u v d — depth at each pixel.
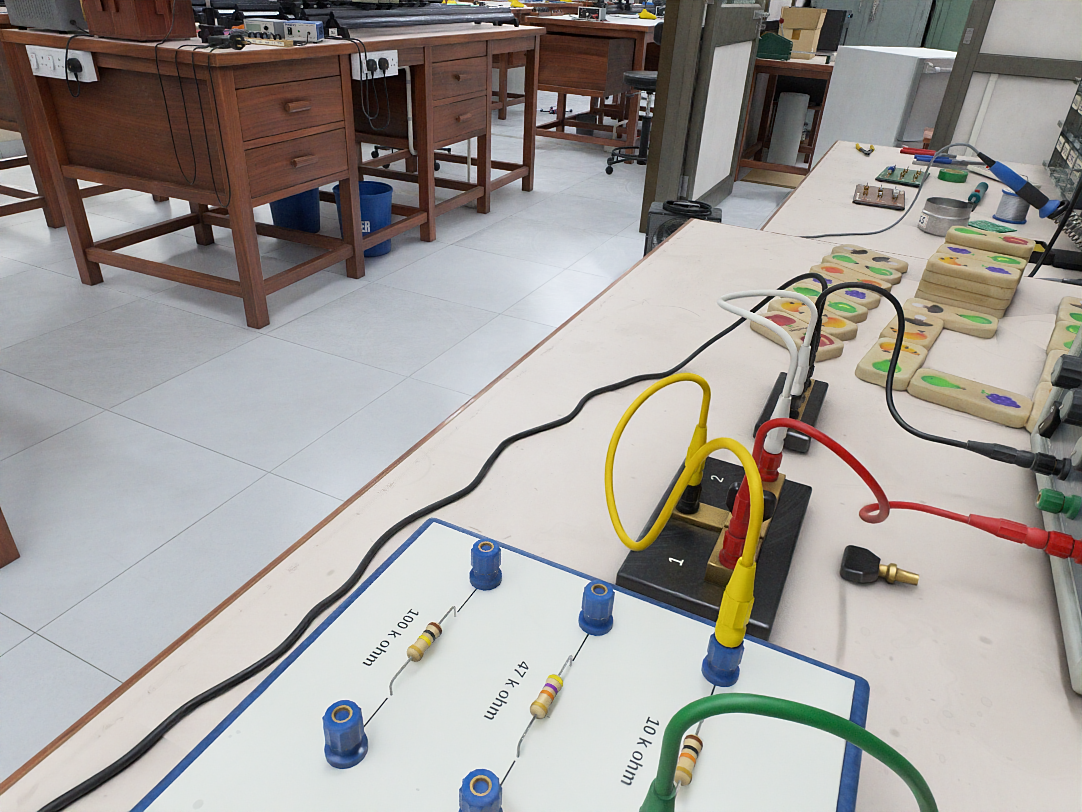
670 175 3.611
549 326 2.722
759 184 4.888
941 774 0.288
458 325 2.689
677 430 0.501
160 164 2.467
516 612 0.282
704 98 3.479
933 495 0.450
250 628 0.334
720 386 0.559
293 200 3.378
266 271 3.064
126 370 2.275
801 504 0.412
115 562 1.555
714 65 3.545
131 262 2.701
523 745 0.233
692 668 0.263
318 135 2.615
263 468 1.870
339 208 3.188
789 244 0.883
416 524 0.402
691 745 0.227
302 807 0.212
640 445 0.482
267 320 2.600
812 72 4.446
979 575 0.389
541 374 0.562
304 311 2.729
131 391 2.167
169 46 2.200
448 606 0.283
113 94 2.413
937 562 0.396
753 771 0.229
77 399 2.114
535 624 0.277
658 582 0.352
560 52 5.148
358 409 2.143
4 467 1.820
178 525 1.666
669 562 0.365
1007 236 0.770
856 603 0.366
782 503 0.412
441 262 3.265
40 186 3.312
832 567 0.389
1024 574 0.391
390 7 3.139
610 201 4.318
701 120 3.532
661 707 0.248
